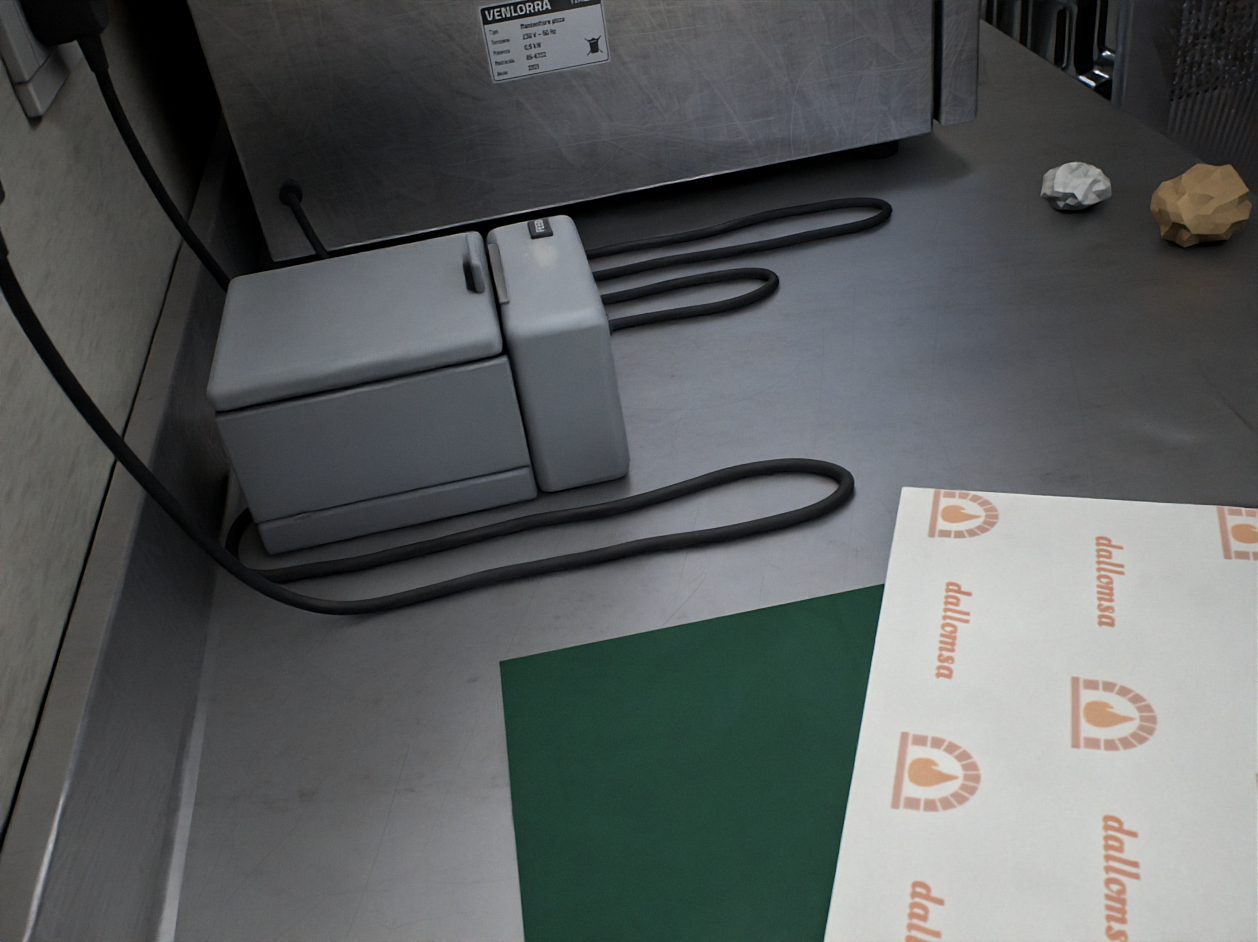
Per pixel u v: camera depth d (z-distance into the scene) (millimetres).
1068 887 414
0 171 557
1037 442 618
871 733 478
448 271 635
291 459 593
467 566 597
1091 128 921
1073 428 623
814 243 828
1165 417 620
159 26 919
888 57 857
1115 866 418
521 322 581
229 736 525
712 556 579
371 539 625
